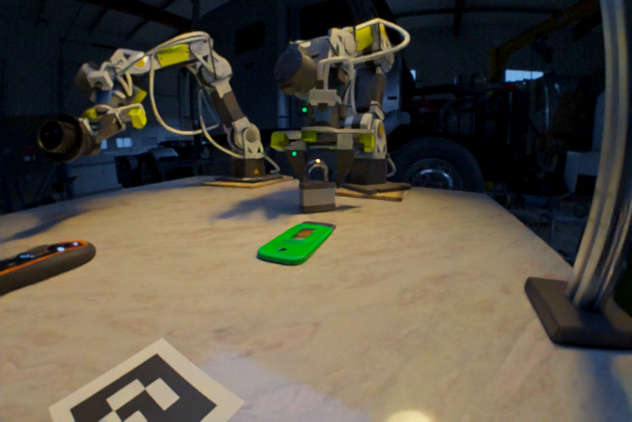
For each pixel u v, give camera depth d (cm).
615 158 7.5
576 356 7.6
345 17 287.7
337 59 30.0
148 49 681.7
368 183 49.8
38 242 21.8
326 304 14.3
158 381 8.1
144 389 7.6
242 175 65.4
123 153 684.1
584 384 6.1
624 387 5.0
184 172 486.8
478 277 16.3
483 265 18.0
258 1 247.0
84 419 5.5
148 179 477.3
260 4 247.0
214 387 8.3
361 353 10.4
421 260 19.7
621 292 87.0
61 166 285.0
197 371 9.0
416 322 12.2
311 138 35.2
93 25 472.1
